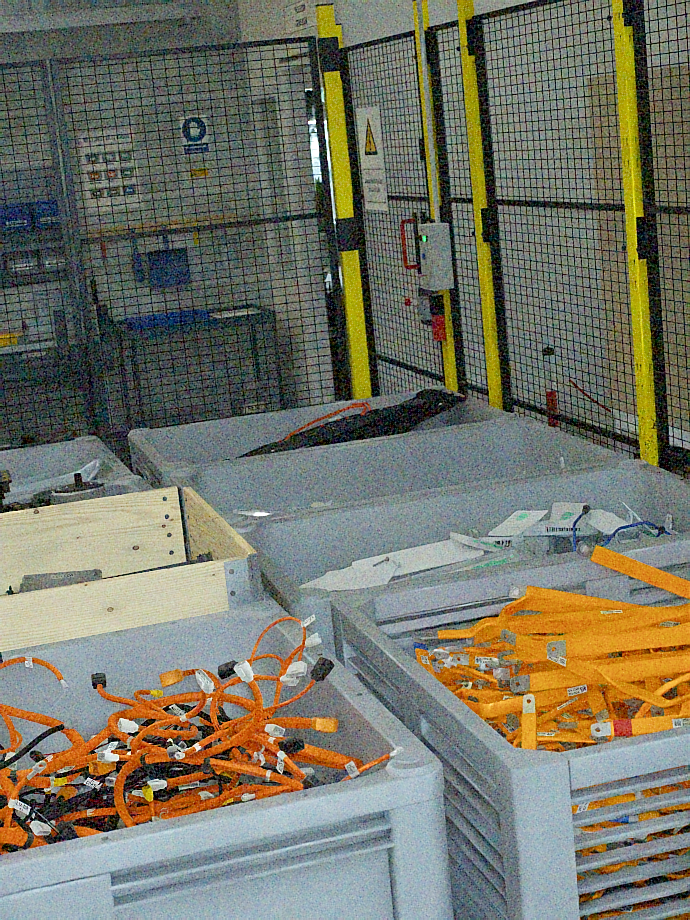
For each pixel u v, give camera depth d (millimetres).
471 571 3620
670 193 4677
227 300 9076
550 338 7613
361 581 4033
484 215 5700
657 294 4607
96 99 8687
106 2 8729
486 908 2625
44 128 8634
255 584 3378
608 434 5022
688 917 2918
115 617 3284
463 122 7313
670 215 4697
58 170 5660
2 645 3229
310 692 2975
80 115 8677
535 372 7620
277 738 2616
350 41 7103
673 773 2455
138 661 3217
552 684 2710
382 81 7174
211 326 8457
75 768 2931
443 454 5213
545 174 7469
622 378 5163
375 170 6740
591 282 7626
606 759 2402
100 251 8827
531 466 5227
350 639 3180
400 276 7349
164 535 4089
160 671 3234
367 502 4373
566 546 4477
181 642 3237
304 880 2388
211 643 3256
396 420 5724
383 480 5173
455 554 4136
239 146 8951
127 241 8861
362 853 2377
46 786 2890
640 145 4529
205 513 3803
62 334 5797
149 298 8948
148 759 2594
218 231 8996
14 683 3151
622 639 2722
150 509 4067
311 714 2991
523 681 2697
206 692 2445
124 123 8750
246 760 2781
